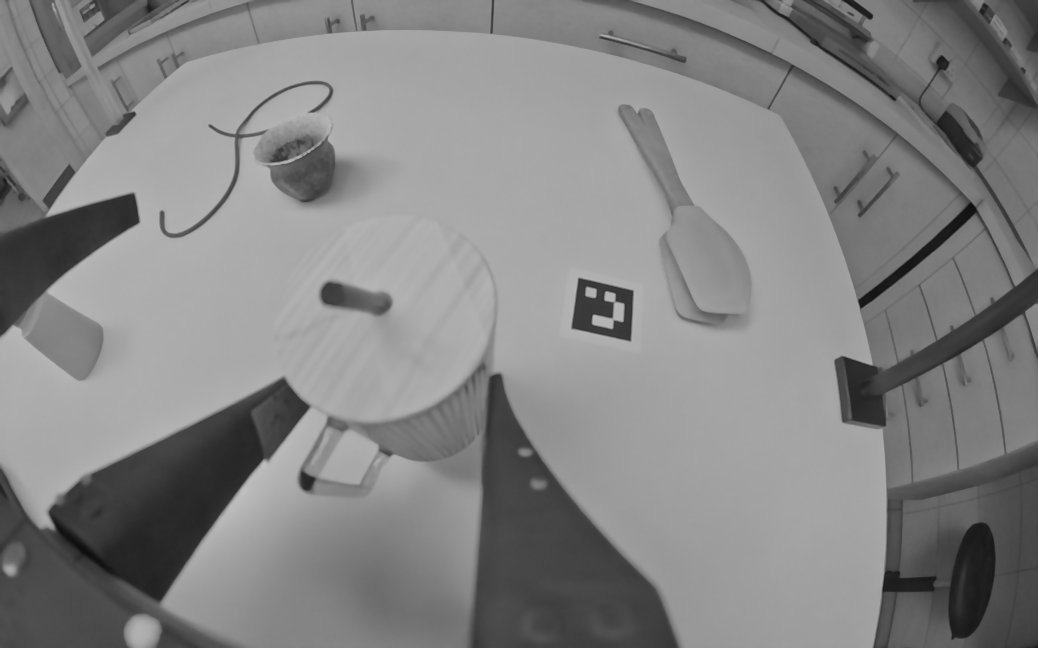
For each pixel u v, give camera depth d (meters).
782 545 0.196
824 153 0.615
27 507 0.113
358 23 0.588
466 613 0.171
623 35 0.552
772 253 0.310
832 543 0.195
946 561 0.612
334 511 0.187
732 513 0.205
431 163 0.314
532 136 0.344
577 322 0.255
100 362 0.197
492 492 0.060
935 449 0.559
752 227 0.322
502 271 0.268
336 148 0.319
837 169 0.633
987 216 0.420
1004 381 0.371
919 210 0.595
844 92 0.462
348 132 0.332
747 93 0.576
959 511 0.644
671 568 0.189
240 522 0.174
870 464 0.224
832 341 0.273
